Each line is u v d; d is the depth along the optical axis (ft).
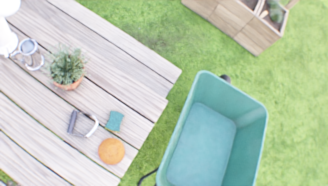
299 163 7.265
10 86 3.018
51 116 3.107
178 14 7.542
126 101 3.530
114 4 6.905
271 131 7.261
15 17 3.338
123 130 3.384
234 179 4.676
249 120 5.366
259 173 6.647
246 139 5.121
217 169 4.975
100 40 4.777
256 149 4.731
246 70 7.699
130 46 4.950
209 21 7.825
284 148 7.234
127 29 6.700
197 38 7.458
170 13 7.452
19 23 3.334
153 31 7.018
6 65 3.080
